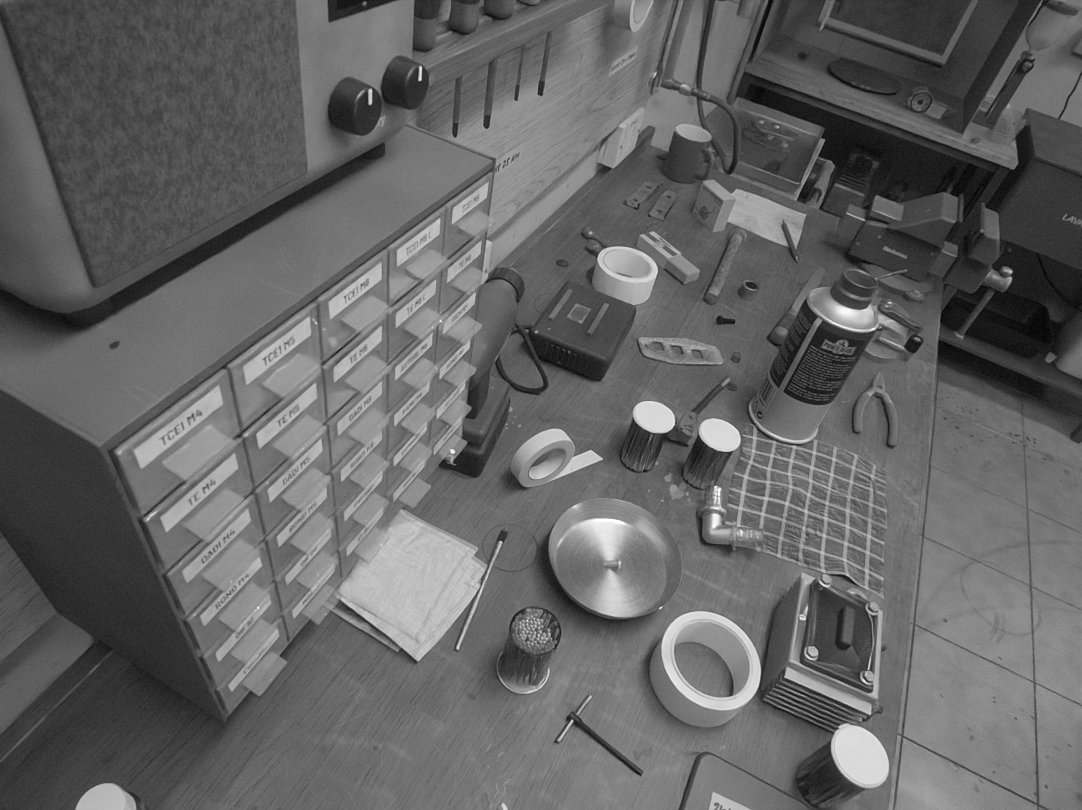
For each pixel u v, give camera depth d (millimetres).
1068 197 2117
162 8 253
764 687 705
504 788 607
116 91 252
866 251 1320
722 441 836
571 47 905
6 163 234
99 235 271
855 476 952
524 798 604
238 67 297
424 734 626
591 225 1287
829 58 2445
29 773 548
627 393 988
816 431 989
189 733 591
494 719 646
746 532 809
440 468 838
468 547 763
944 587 1991
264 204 357
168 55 264
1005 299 2724
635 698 684
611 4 966
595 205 1341
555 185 1171
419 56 551
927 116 2199
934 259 1275
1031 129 2253
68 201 254
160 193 289
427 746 619
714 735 672
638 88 1263
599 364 961
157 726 590
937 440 2439
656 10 1160
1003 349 2586
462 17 590
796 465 946
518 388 949
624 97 1210
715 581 795
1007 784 1613
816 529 873
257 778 577
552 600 742
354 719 624
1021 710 1756
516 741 636
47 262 263
